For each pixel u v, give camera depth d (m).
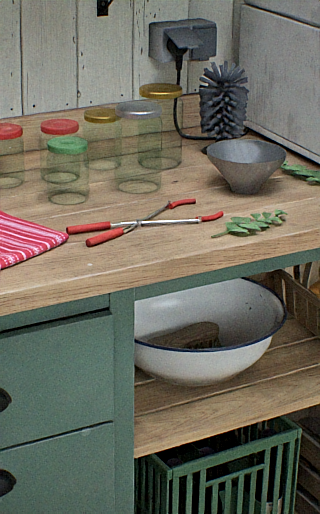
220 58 2.332
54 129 1.953
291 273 2.433
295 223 1.825
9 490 1.700
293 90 2.110
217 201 1.916
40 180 2.006
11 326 1.647
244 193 1.949
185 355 1.999
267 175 1.922
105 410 1.764
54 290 1.600
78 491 1.796
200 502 2.052
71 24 2.136
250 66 2.238
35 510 1.766
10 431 1.688
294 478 2.167
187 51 2.224
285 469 2.190
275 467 2.126
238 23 2.323
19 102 2.142
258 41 2.193
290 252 1.796
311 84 2.051
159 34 2.189
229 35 2.323
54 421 1.722
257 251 1.761
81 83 2.193
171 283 1.765
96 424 1.773
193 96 2.305
